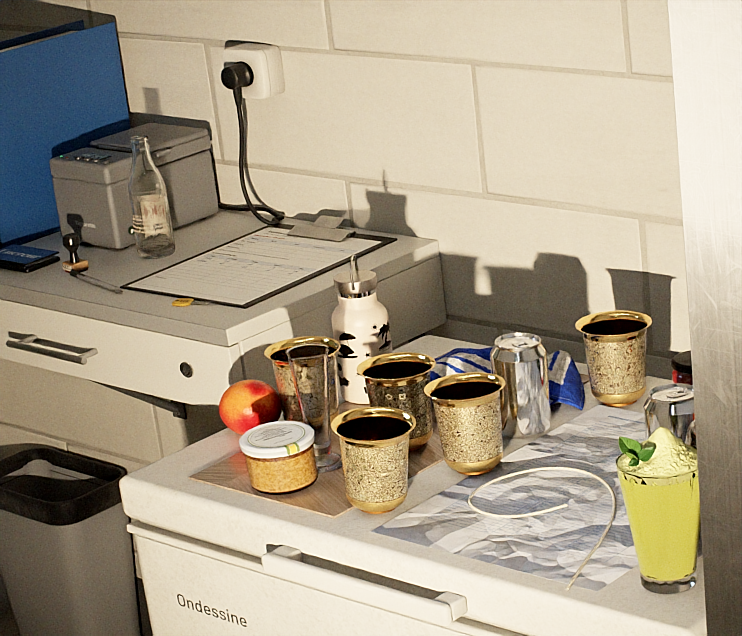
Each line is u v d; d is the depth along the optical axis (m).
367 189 3.008
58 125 3.139
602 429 2.469
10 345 2.903
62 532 3.488
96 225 3.040
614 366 2.503
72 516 3.477
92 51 3.167
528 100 2.763
